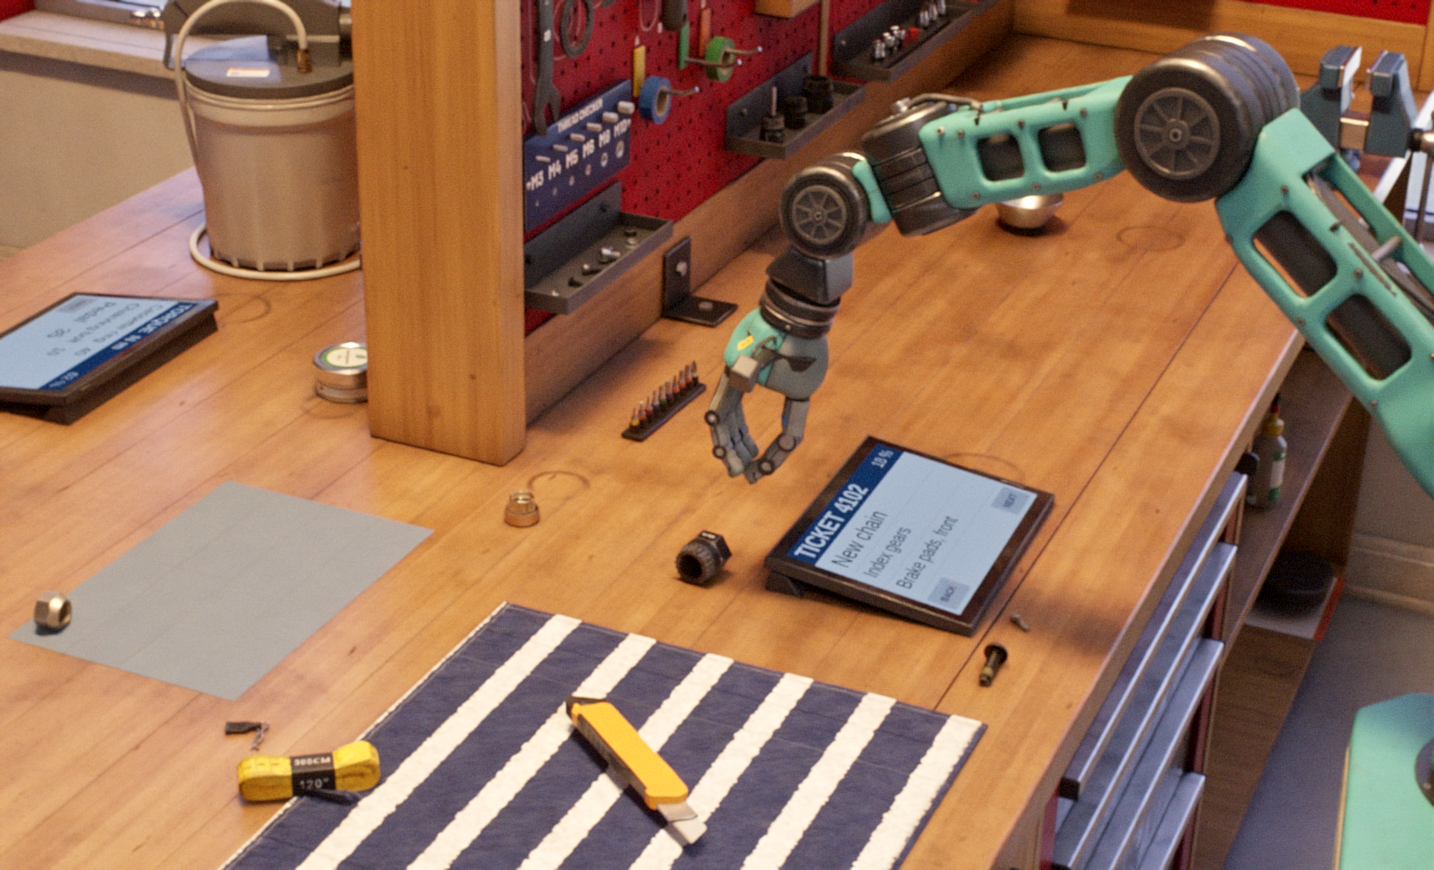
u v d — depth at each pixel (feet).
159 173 14.268
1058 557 6.393
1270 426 9.479
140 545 6.316
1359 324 4.977
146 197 8.750
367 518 6.489
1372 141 9.175
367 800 5.249
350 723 5.556
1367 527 11.912
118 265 8.131
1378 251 4.981
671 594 6.152
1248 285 8.240
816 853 5.122
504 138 6.387
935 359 7.582
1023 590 6.222
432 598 6.101
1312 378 10.821
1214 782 9.949
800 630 6.002
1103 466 6.908
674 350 7.592
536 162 6.660
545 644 5.891
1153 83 4.988
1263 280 5.033
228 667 5.766
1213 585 7.537
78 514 6.469
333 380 7.118
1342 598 12.015
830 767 5.424
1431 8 10.228
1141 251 8.513
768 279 5.808
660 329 7.745
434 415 6.819
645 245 7.133
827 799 5.307
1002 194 5.357
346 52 8.030
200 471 6.724
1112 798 6.523
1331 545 11.711
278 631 5.928
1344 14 10.406
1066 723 5.639
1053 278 8.250
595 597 6.128
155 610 6.006
